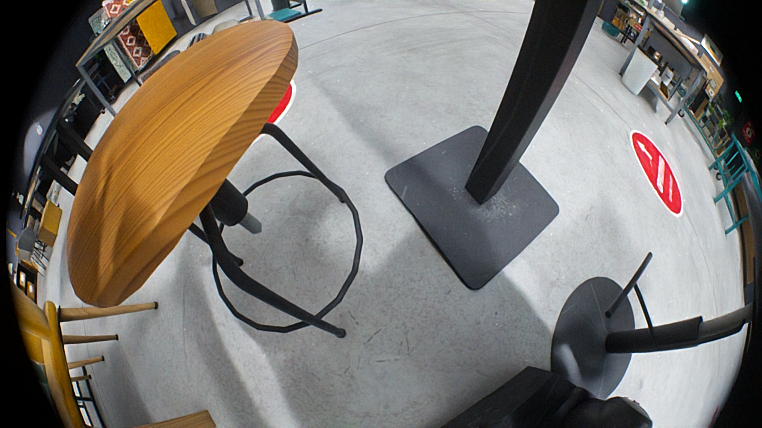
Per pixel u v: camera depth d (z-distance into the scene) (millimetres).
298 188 661
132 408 329
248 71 105
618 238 559
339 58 954
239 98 94
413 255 574
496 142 423
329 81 870
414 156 673
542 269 543
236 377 455
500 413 302
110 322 470
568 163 677
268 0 2026
